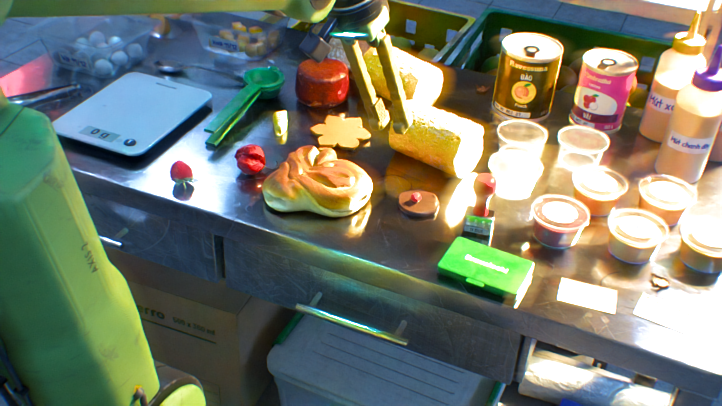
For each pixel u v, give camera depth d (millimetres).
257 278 1190
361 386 1478
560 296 1037
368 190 1157
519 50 1344
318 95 1366
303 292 1166
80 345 613
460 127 1202
